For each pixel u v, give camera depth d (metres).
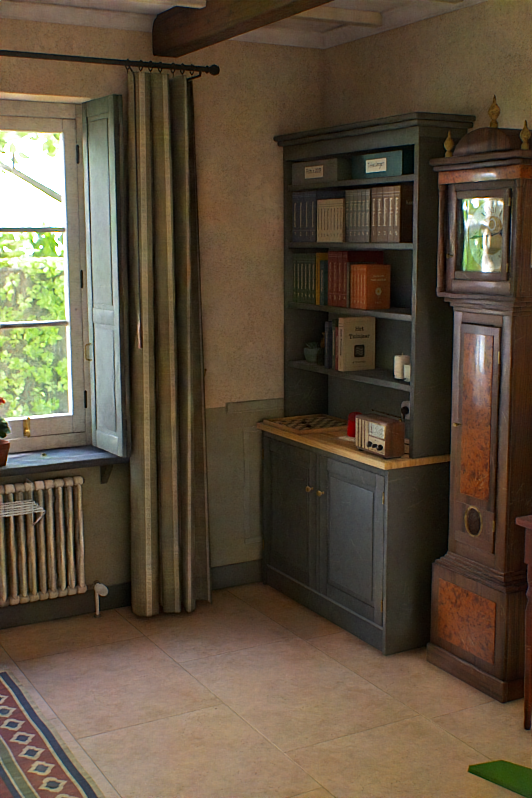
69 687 4.219
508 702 4.066
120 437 4.776
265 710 4.006
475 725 3.876
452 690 4.175
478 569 4.172
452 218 4.102
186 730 3.847
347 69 5.105
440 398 4.472
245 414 5.339
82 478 4.862
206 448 4.998
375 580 4.534
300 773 3.535
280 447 5.179
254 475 5.415
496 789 3.427
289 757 3.644
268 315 5.324
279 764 3.596
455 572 4.260
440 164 4.082
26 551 4.871
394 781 3.480
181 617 4.991
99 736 3.804
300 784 3.464
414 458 4.450
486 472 4.070
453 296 4.118
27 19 4.533
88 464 4.828
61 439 5.094
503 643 4.033
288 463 5.126
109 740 3.773
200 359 4.978
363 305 4.714
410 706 4.035
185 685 4.233
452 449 4.266
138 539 4.894
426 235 4.318
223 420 5.281
